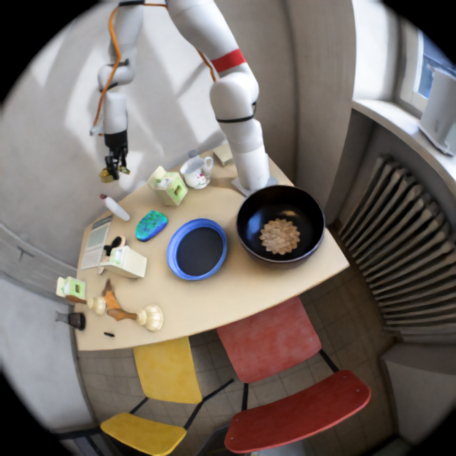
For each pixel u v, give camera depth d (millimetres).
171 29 197
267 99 576
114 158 361
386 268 588
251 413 285
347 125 433
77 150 401
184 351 581
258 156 389
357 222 728
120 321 394
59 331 948
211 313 363
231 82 214
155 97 418
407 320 452
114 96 218
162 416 691
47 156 307
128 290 440
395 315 545
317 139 654
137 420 273
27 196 325
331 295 952
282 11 177
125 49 120
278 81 502
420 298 396
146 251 493
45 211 471
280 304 605
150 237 505
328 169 698
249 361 522
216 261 420
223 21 111
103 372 911
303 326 544
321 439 426
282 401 298
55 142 297
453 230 236
